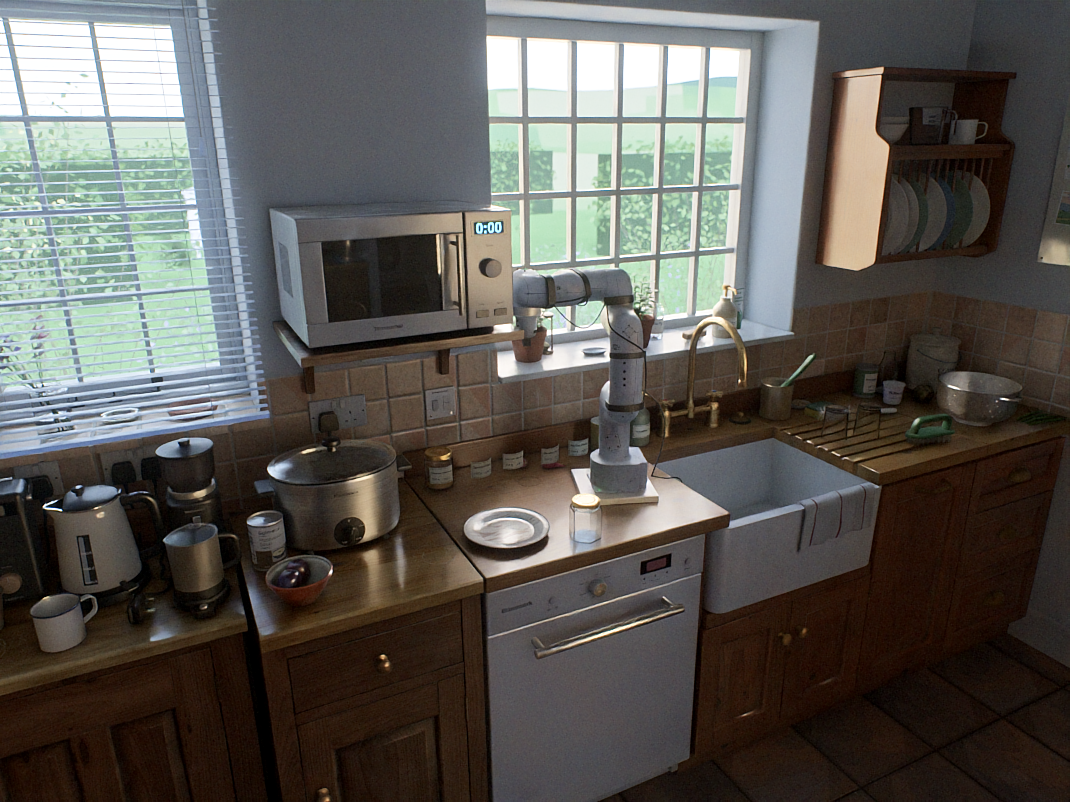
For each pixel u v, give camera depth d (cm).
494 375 217.7
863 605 229.1
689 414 242.6
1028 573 266.8
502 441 222.8
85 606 159.1
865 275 272.8
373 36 179.2
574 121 234.4
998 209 258.2
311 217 151.7
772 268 267.2
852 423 249.5
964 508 238.2
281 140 176.7
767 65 255.2
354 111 182.0
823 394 276.8
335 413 199.2
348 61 178.3
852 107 237.0
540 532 179.0
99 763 152.8
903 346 291.7
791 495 245.6
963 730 236.7
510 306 172.7
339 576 164.6
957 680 258.6
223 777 165.8
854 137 238.0
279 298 183.7
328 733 159.1
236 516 191.9
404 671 163.1
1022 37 247.8
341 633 153.9
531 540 175.1
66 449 173.1
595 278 183.4
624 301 185.6
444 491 204.3
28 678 140.3
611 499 195.1
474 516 186.5
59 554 159.5
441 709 170.3
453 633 166.0
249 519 167.3
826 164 249.3
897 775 220.3
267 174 177.4
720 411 257.1
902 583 235.2
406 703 165.7
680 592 193.1
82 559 157.8
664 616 184.3
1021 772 220.8
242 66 169.1
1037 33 243.6
